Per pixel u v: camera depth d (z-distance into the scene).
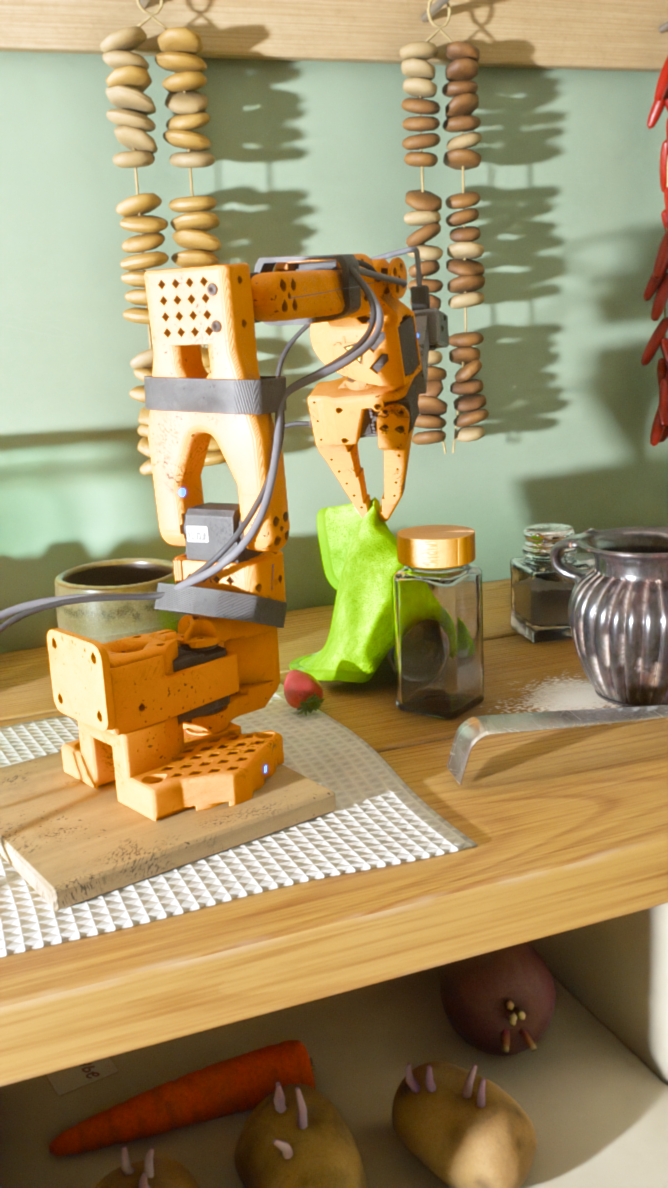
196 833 0.497
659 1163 0.616
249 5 0.793
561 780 0.562
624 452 1.006
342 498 0.915
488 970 0.688
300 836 0.513
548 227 0.932
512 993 0.683
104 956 0.426
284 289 0.550
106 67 0.783
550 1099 0.670
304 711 0.666
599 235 0.951
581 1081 0.684
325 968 0.445
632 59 0.910
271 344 0.867
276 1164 0.577
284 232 0.853
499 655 0.768
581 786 0.554
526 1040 0.678
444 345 0.753
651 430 0.959
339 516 0.777
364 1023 0.750
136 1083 0.702
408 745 0.622
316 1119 0.596
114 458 0.841
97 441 0.834
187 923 0.446
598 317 0.967
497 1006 0.681
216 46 0.790
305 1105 0.586
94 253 0.806
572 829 0.509
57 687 0.537
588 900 0.487
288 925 0.441
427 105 0.817
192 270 0.528
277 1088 0.596
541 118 0.910
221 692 0.557
